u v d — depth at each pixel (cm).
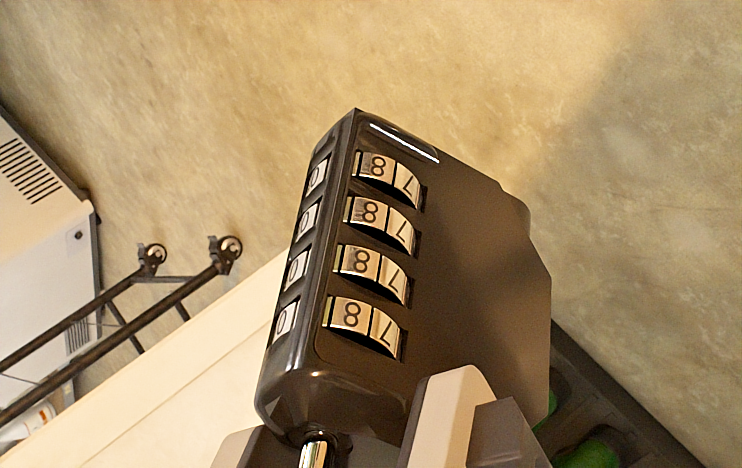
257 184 212.4
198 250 259.1
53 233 281.2
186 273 275.4
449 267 15.2
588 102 129.2
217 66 195.8
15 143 290.3
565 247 149.1
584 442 161.0
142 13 206.3
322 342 13.2
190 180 237.1
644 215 133.4
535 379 15.1
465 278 15.3
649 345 147.9
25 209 280.9
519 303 15.7
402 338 14.2
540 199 147.0
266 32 175.9
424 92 152.7
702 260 130.5
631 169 130.4
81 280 316.4
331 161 15.2
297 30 168.5
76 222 285.6
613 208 136.9
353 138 15.3
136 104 234.7
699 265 131.4
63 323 260.4
